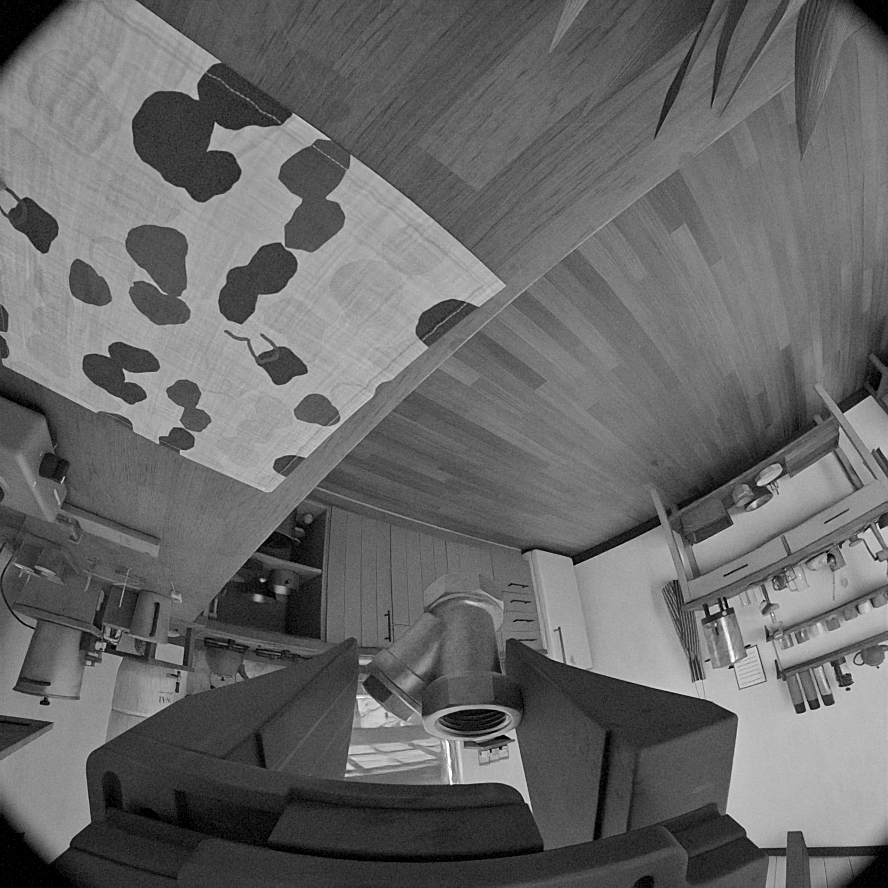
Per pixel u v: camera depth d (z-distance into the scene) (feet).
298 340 0.755
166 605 2.505
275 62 0.328
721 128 0.421
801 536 4.930
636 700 0.176
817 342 4.586
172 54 0.278
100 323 0.597
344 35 0.317
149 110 0.326
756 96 0.363
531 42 0.343
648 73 0.366
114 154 0.356
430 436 5.792
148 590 2.404
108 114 0.308
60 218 0.398
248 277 0.614
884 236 2.889
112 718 2.461
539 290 3.938
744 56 0.318
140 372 0.733
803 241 3.165
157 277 0.559
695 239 3.347
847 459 5.530
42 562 1.537
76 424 0.830
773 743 4.638
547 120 0.446
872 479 5.088
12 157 0.293
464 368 4.782
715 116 0.406
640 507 8.749
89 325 0.591
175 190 0.440
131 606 2.440
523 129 0.460
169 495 1.202
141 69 0.279
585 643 8.917
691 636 6.907
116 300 0.567
